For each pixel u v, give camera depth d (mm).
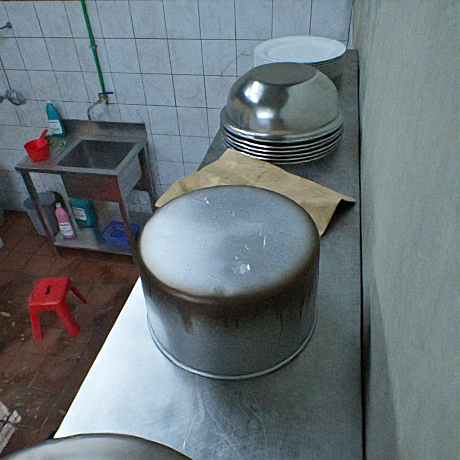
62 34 2554
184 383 383
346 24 2175
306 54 934
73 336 2583
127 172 2711
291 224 391
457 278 168
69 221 3019
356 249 508
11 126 3082
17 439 2108
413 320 230
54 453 212
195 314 339
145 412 364
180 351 383
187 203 425
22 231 3422
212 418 356
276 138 648
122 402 372
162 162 2980
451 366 164
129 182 2755
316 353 400
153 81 2612
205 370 386
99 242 3041
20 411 2224
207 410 362
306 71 677
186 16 2328
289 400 365
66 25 2513
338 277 474
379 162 440
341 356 396
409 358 229
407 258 261
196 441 342
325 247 514
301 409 358
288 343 380
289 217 399
